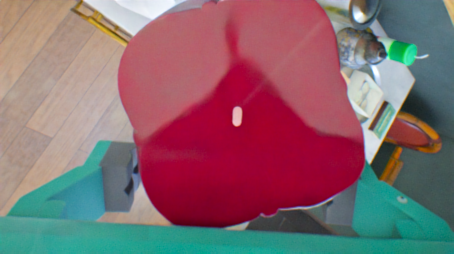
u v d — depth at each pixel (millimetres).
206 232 85
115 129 1638
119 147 130
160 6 508
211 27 108
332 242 83
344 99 106
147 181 108
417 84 1328
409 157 1702
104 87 1565
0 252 78
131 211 1783
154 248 80
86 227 86
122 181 122
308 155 106
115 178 122
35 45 1371
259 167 107
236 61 107
